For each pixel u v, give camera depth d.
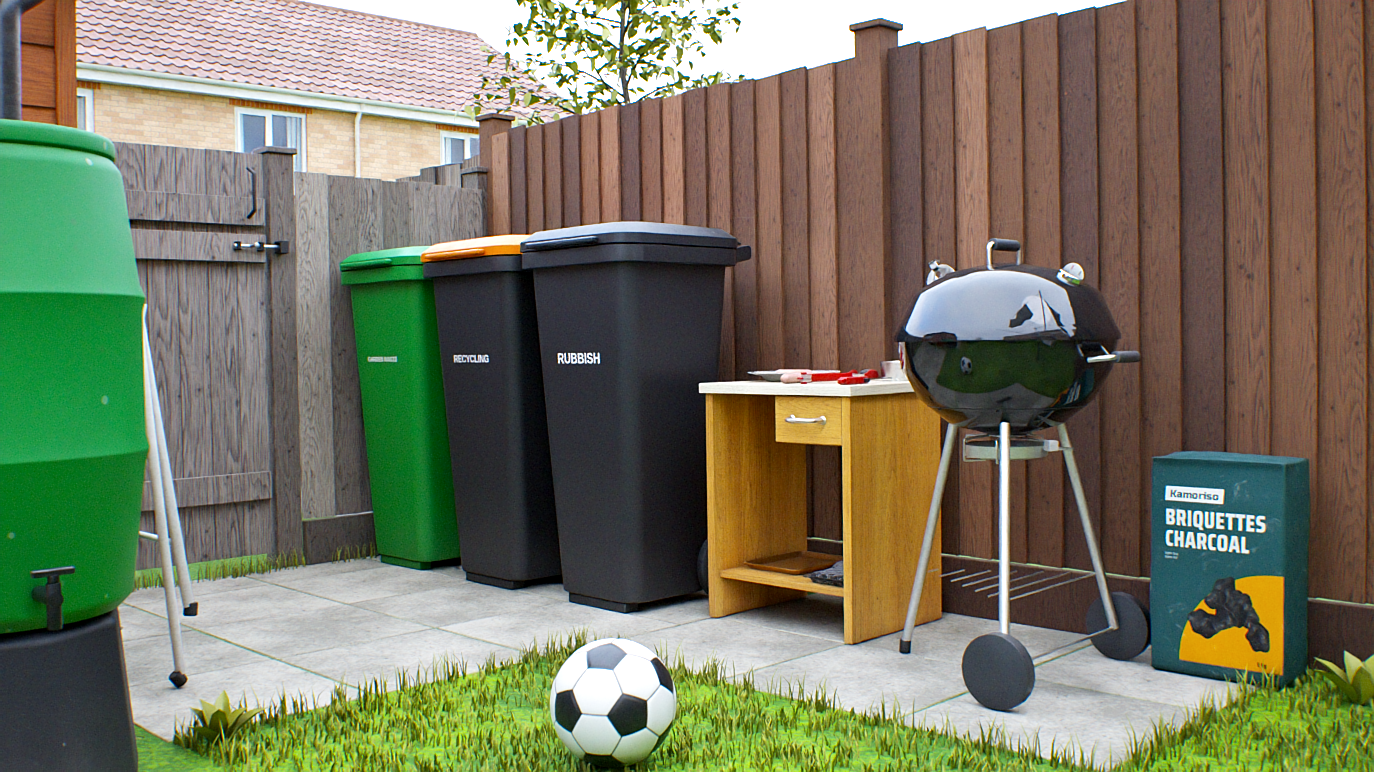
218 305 4.075
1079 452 3.088
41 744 1.926
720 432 3.345
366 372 4.242
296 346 4.245
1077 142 3.063
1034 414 2.584
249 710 2.353
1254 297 2.770
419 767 2.165
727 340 3.907
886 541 3.111
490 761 2.227
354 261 4.185
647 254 3.304
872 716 2.450
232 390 4.112
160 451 2.707
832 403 3.042
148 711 2.535
